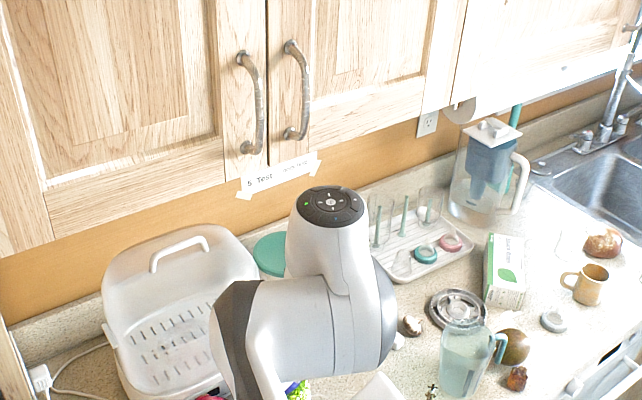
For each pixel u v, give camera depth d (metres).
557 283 1.461
